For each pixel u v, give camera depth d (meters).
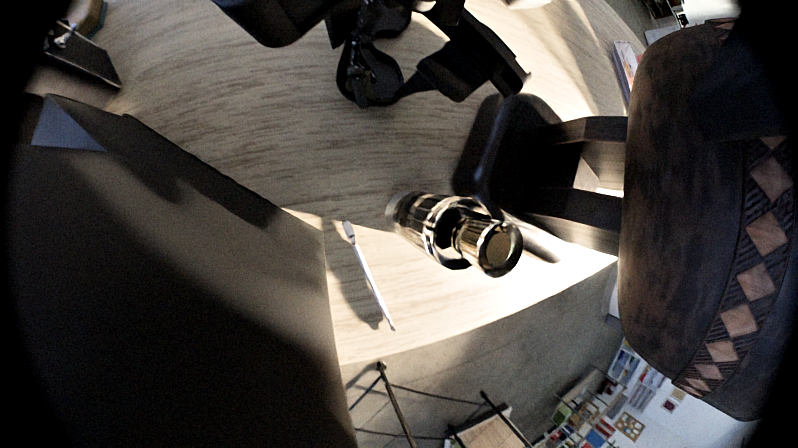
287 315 0.051
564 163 0.188
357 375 1.338
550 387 2.430
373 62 0.172
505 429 1.697
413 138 0.202
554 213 0.166
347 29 0.140
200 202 0.076
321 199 0.187
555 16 0.229
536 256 0.237
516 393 2.086
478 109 0.217
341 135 0.182
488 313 0.276
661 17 2.305
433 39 0.186
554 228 0.200
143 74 0.099
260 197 0.162
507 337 1.740
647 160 0.061
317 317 0.059
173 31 0.099
